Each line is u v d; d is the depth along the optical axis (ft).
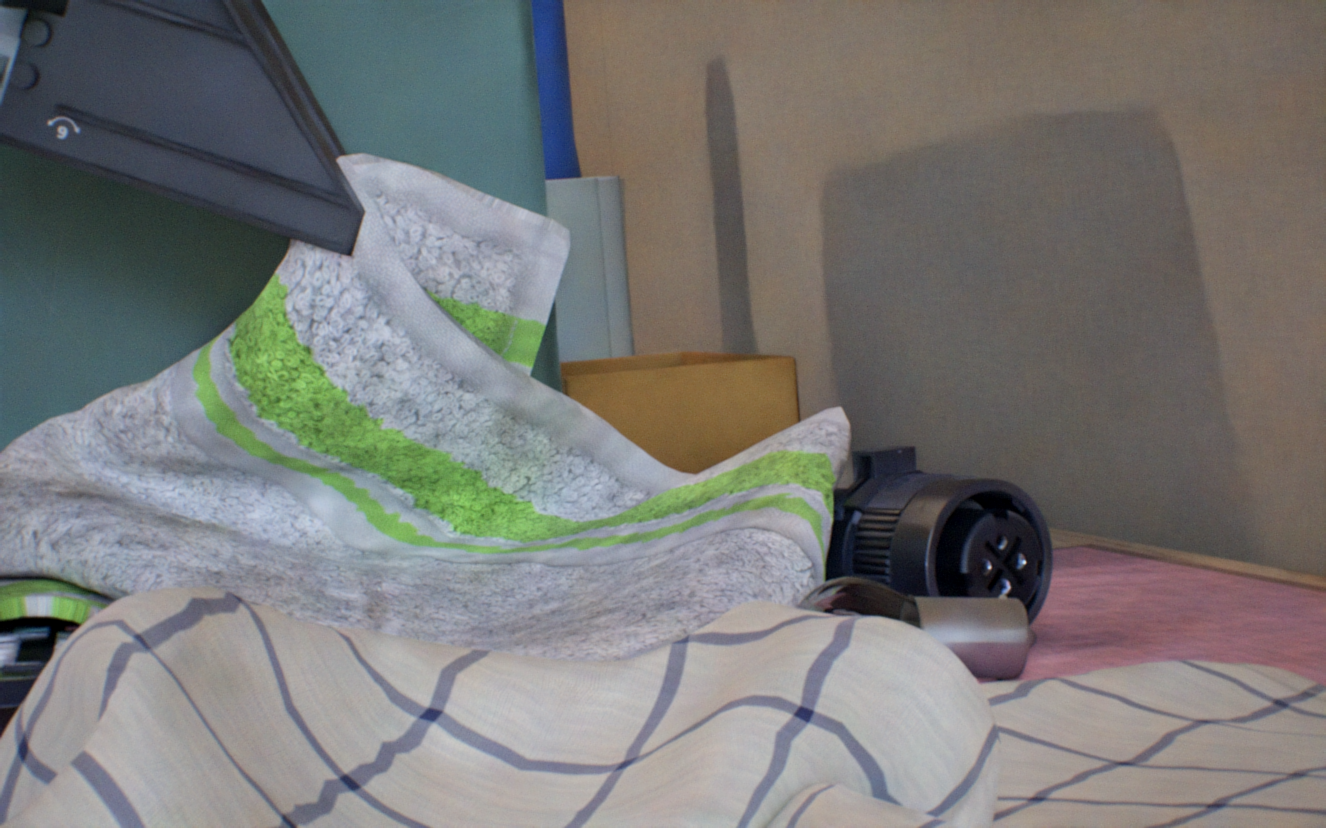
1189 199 2.900
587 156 4.703
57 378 2.885
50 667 1.433
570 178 4.029
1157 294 2.979
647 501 2.532
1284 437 2.772
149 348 2.908
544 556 2.477
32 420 2.880
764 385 3.596
